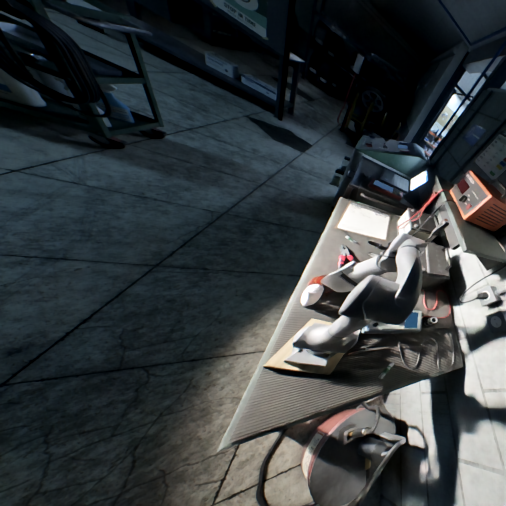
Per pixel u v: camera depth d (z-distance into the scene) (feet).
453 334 2.469
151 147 4.013
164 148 4.165
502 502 1.518
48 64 2.723
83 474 1.688
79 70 2.551
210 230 3.601
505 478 1.560
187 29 8.580
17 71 2.489
